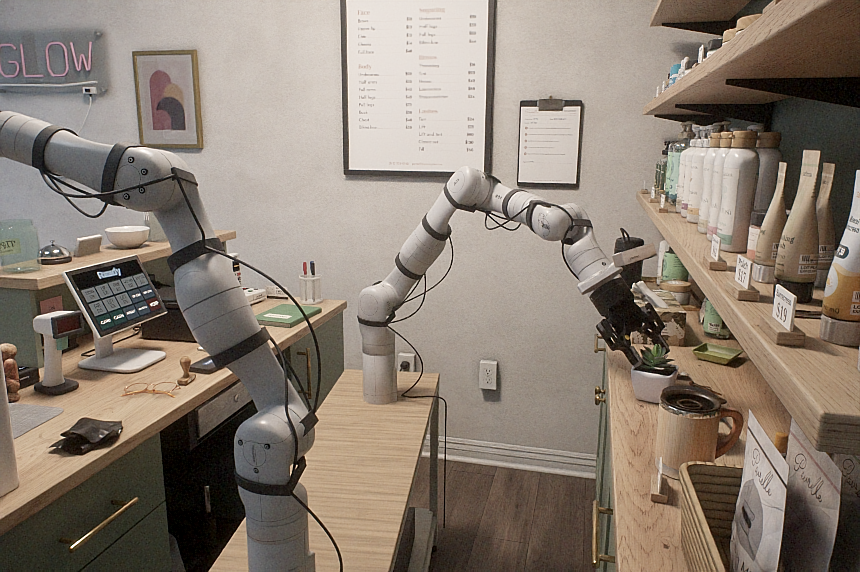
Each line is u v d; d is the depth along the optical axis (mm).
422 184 2583
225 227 2840
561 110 2382
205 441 1917
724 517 778
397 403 1805
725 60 801
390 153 2578
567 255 1309
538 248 2523
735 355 1426
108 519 1194
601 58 2326
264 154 2723
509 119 2449
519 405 2676
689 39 2244
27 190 3057
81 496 1181
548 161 2434
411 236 1662
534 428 2681
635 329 1252
